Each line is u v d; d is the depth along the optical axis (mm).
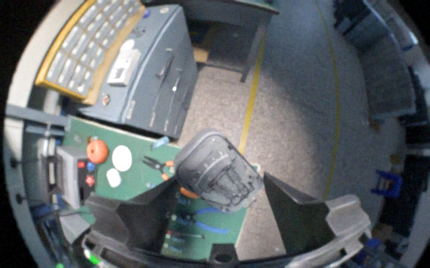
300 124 1102
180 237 289
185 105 906
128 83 325
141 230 57
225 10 437
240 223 302
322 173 1104
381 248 1231
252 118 1076
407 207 588
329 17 1239
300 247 60
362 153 1154
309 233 55
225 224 300
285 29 1140
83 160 222
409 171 1067
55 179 165
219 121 1060
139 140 294
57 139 280
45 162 117
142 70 344
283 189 87
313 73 1134
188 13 467
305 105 1112
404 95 518
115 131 290
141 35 328
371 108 1136
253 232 1048
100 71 285
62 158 178
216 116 1060
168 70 514
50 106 209
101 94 317
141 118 429
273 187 100
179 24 420
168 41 412
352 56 1216
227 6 380
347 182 1125
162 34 352
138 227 55
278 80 1103
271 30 1126
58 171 168
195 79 952
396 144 1262
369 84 1129
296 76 1118
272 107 1090
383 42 581
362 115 1173
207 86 1063
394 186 761
